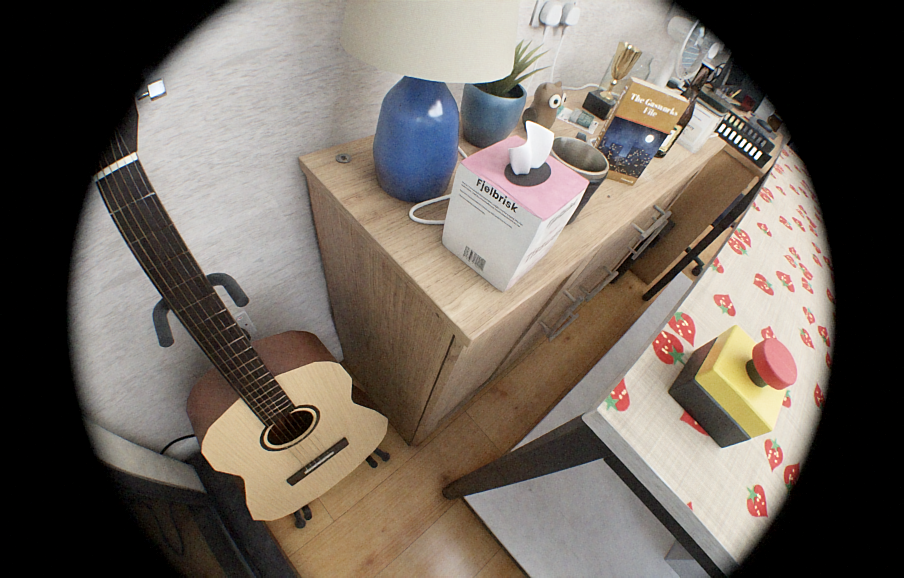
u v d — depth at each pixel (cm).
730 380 22.7
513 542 75.8
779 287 40.0
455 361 46.3
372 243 44.7
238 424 49.3
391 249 42.8
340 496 94.0
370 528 91.0
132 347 53.0
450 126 40.7
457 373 53.8
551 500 82.5
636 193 61.9
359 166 50.7
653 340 30.6
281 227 59.8
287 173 52.6
